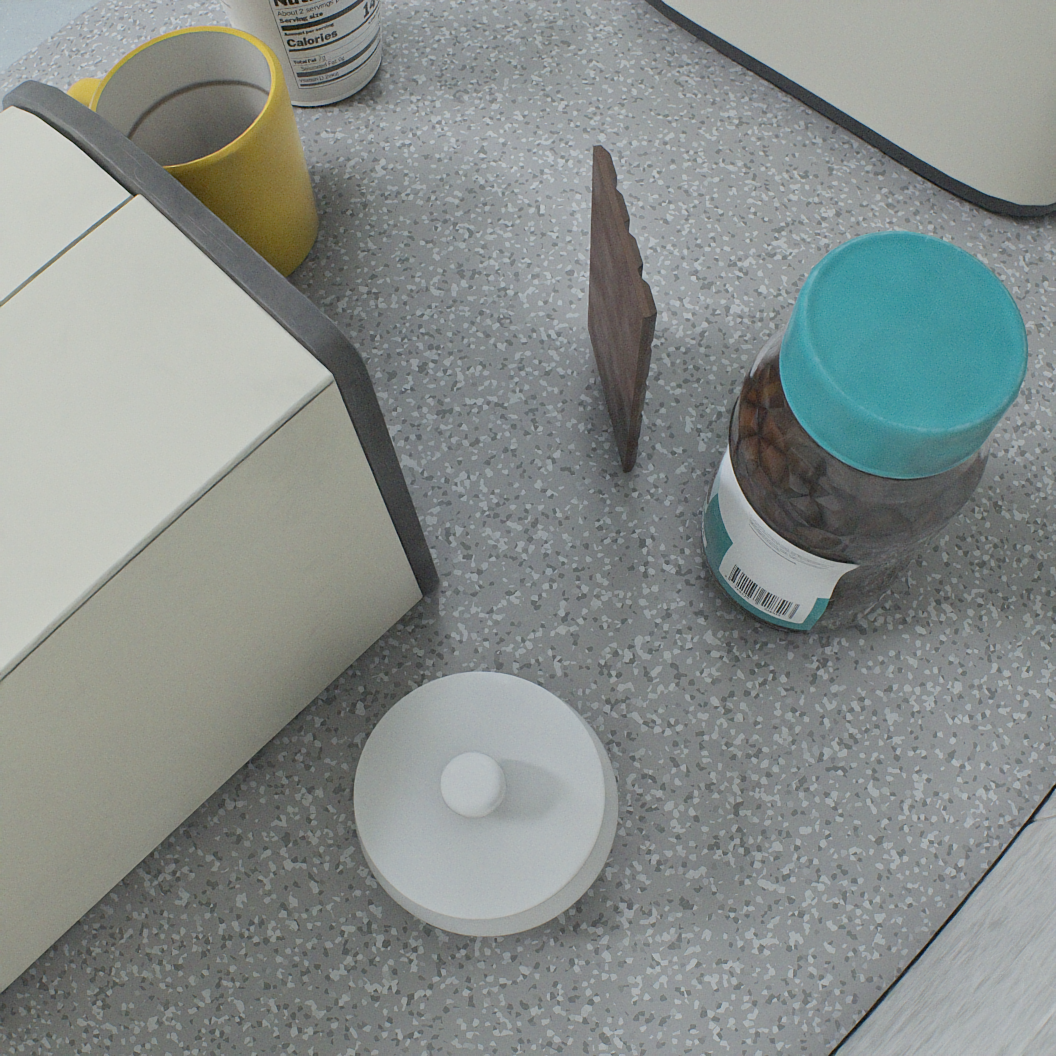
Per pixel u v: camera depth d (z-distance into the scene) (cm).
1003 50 40.1
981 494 43.9
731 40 50.7
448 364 46.8
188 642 29.9
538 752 33.5
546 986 37.8
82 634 25.2
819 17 45.6
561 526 44.0
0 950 34.6
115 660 27.3
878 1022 35.6
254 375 26.0
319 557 32.7
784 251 48.4
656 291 47.8
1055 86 40.3
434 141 51.2
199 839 40.0
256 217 43.6
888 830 39.3
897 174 49.9
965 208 49.1
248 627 32.3
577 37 53.4
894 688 41.2
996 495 43.9
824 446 29.5
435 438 45.6
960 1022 28.9
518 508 44.3
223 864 39.6
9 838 29.4
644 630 42.4
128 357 26.3
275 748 41.2
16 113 32.8
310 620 35.6
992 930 33.2
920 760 40.2
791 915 38.4
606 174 35.5
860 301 28.3
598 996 37.6
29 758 27.2
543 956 38.2
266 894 39.2
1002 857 38.9
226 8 46.6
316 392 25.9
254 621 32.3
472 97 52.1
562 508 44.3
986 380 27.3
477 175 50.3
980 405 27.1
